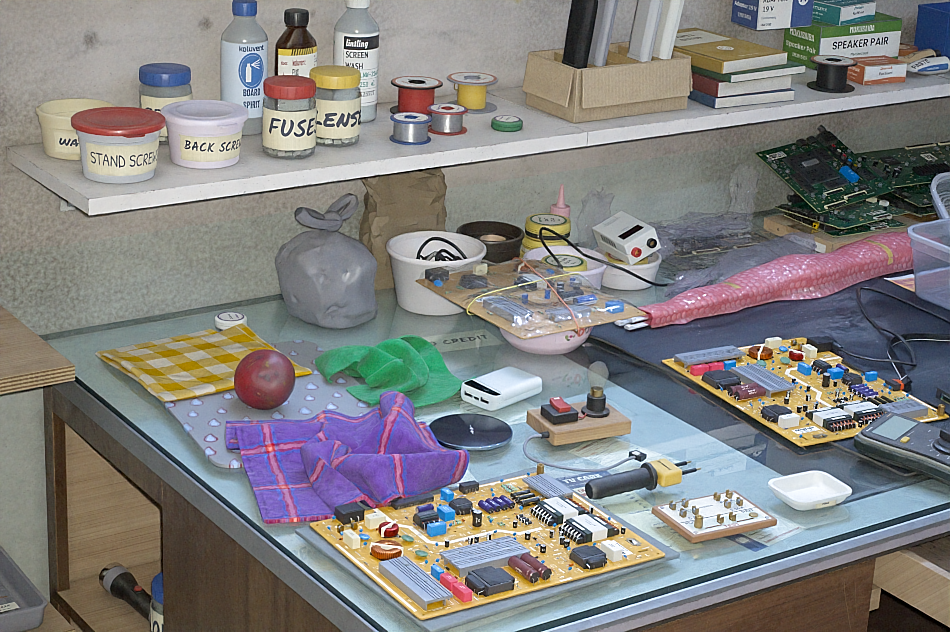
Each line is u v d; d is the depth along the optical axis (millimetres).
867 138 3352
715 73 2834
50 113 2477
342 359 2458
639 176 3088
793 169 3148
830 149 3225
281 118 2457
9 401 2590
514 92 2865
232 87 2551
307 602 2060
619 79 2725
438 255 2719
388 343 2492
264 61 2555
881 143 3375
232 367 2481
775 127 3222
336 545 2038
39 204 2528
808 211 3104
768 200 3264
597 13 2749
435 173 2804
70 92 2504
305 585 2009
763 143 3218
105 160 2332
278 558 2050
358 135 2602
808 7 3024
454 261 2675
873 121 3347
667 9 2798
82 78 2507
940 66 3097
